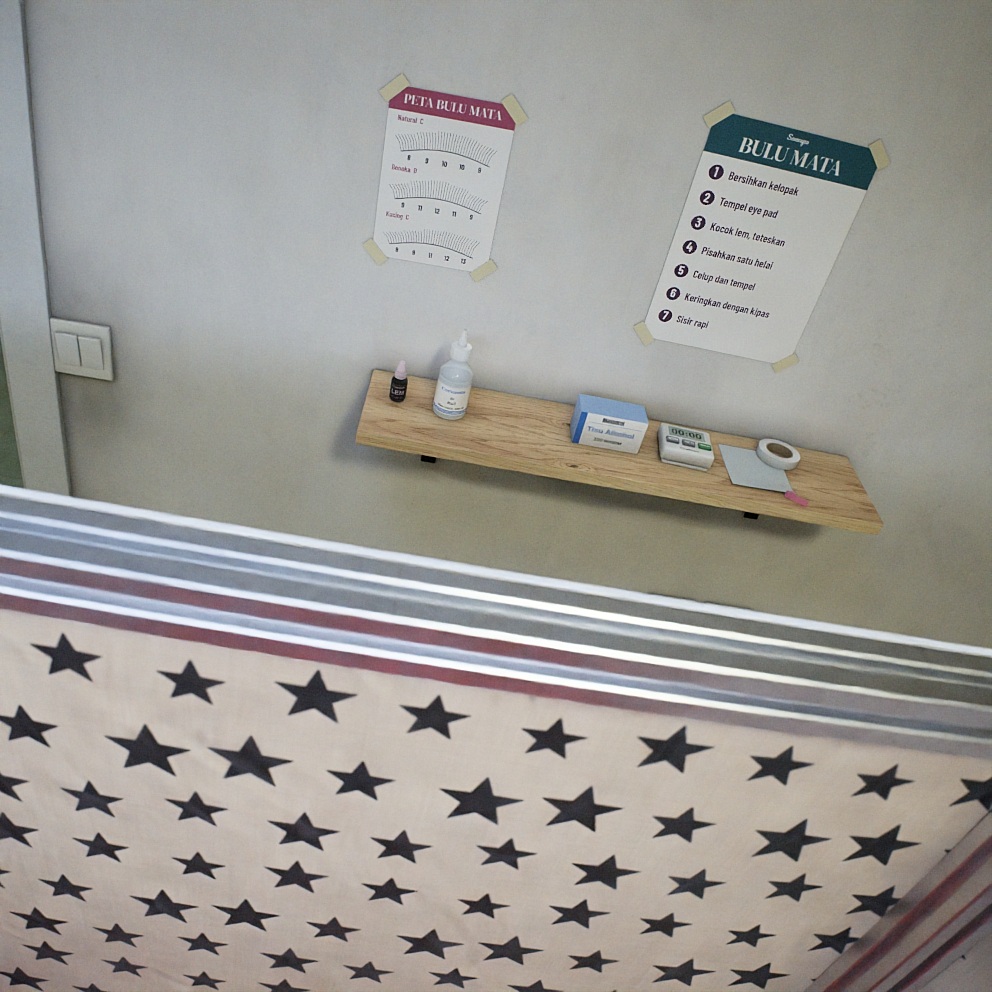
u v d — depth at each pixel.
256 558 0.406
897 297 1.077
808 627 0.439
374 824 0.567
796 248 1.045
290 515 1.341
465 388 1.078
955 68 0.908
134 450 1.278
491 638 0.396
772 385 1.164
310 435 1.248
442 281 1.095
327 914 0.650
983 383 1.145
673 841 0.565
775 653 0.429
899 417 1.185
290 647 0.406
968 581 1.365
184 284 1.112
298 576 0.411
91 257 1.093
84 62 0.947
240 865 0.610
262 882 0.624
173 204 1.047
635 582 1.395
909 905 0.593
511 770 0.523
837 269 1.059
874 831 0.551
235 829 0.580
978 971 0.559
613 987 0.710
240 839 0.588
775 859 0.575
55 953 0.728
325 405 1.216
